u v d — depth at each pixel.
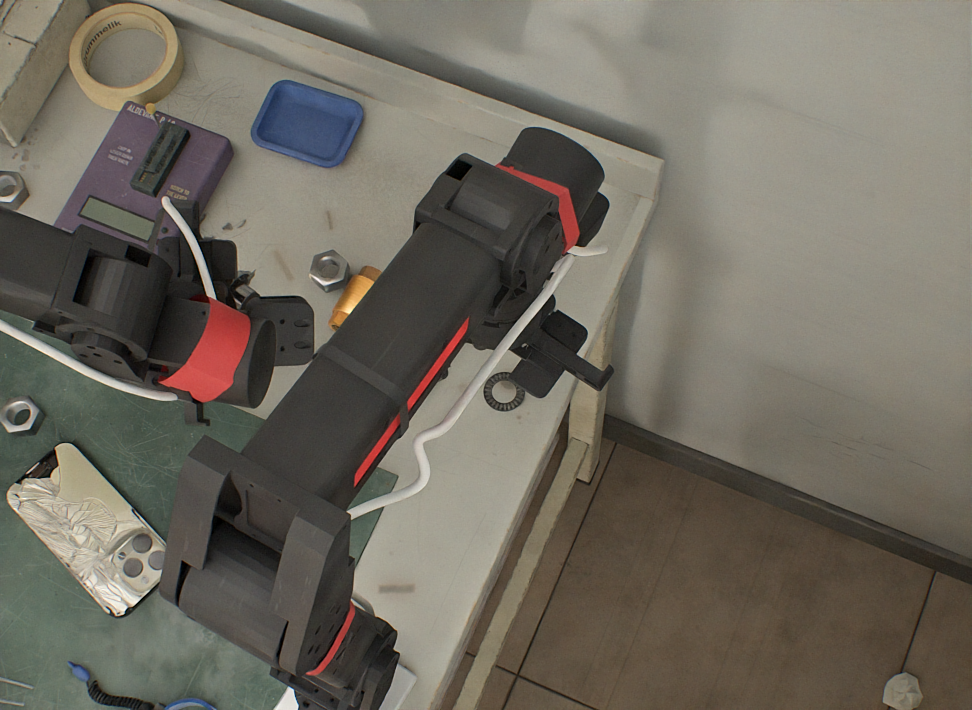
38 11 1.263
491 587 1.717
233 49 1.318
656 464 1.964
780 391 1.599
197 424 1.096
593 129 1.251
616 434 1.943
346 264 1.217
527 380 0.995
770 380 1.583
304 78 1.302
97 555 1.146
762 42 1.035
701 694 1.854
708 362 1.612
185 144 1.243
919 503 1.728
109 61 1.321
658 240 1.391
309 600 0.696
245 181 1.269
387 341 0.749
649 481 1.957
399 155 1.269
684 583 1.905
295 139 1.277
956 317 1.277
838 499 1.837
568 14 1.108
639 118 1.202
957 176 1.081
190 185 1.230
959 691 1.836
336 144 1.273
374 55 1.299
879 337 1.377
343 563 0.714
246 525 0.728
